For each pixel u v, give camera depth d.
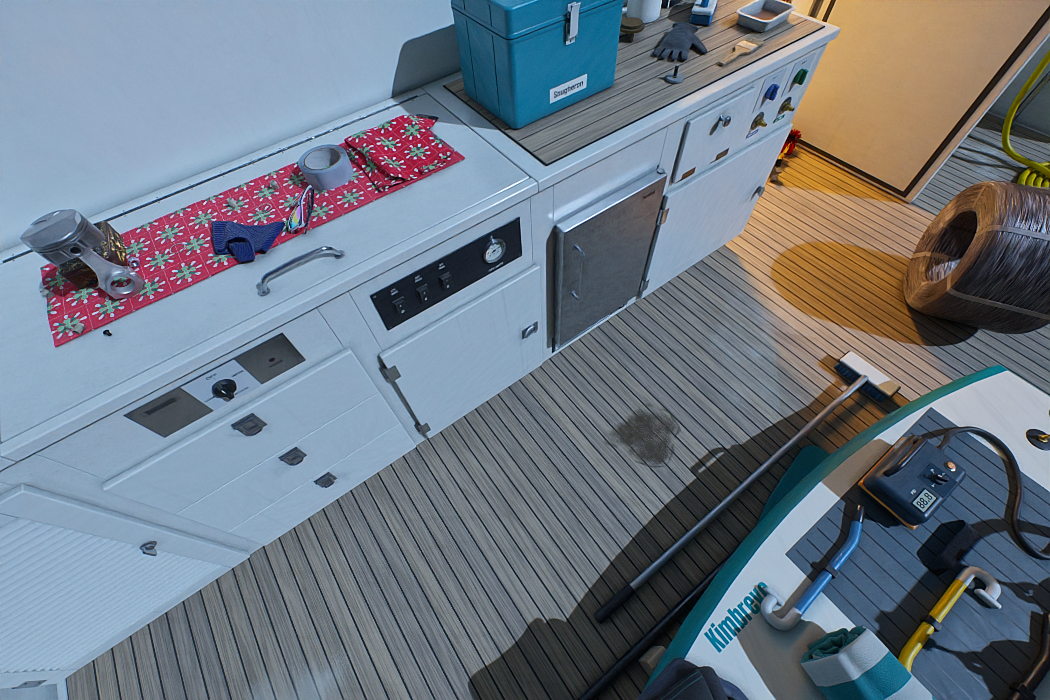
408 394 1.286
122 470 0.893
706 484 1.529
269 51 1.028
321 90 1.144
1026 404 1.364
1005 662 1.029
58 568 0.944
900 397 1.669
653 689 1.004
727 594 1.128
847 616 1.091
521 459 1.606
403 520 1.511
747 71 1.248
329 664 1.301
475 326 1.257
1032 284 1.477
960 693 1.003
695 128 1.259
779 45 1.307
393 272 0.968
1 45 0.797
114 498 0.929
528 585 1.387
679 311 1.930
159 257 0.943
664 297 1.975
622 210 1.265
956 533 1.179
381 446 1.390
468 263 1.087
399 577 1.415
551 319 1.534
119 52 0.888
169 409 0.860
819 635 1.073
